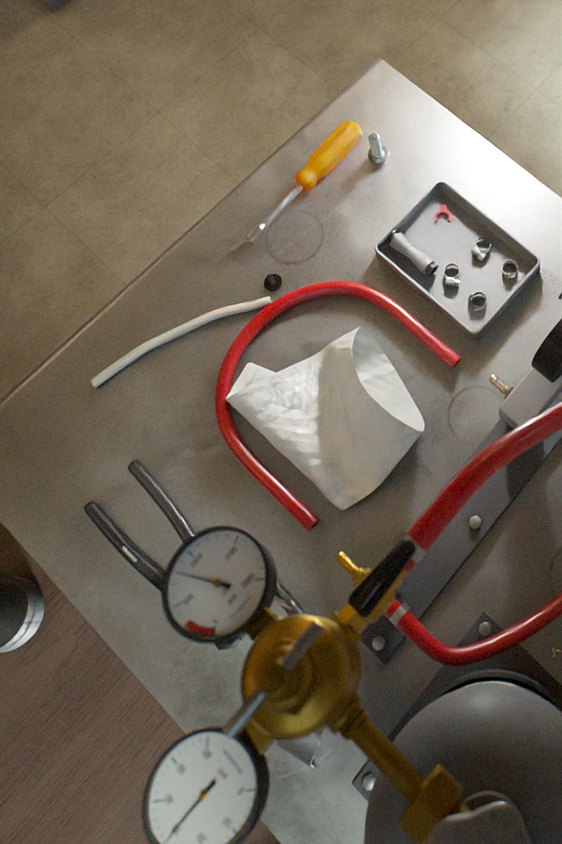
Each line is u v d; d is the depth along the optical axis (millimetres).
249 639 841
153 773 437
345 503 886
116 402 933
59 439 915
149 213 1996
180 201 2012
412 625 778
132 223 1984
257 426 909
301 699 418
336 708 436
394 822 503
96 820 896
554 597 866
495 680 742
